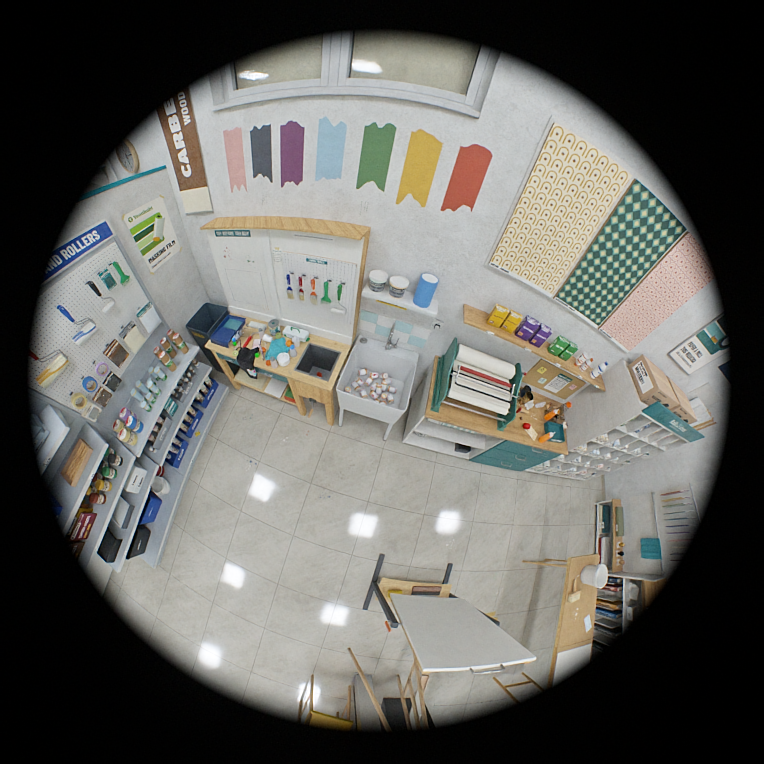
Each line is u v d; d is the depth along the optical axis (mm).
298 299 1699
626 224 585
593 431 1473
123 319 1049
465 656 528
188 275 1675
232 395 2470
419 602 1160
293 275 1507
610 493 2213
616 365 1336
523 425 1778
